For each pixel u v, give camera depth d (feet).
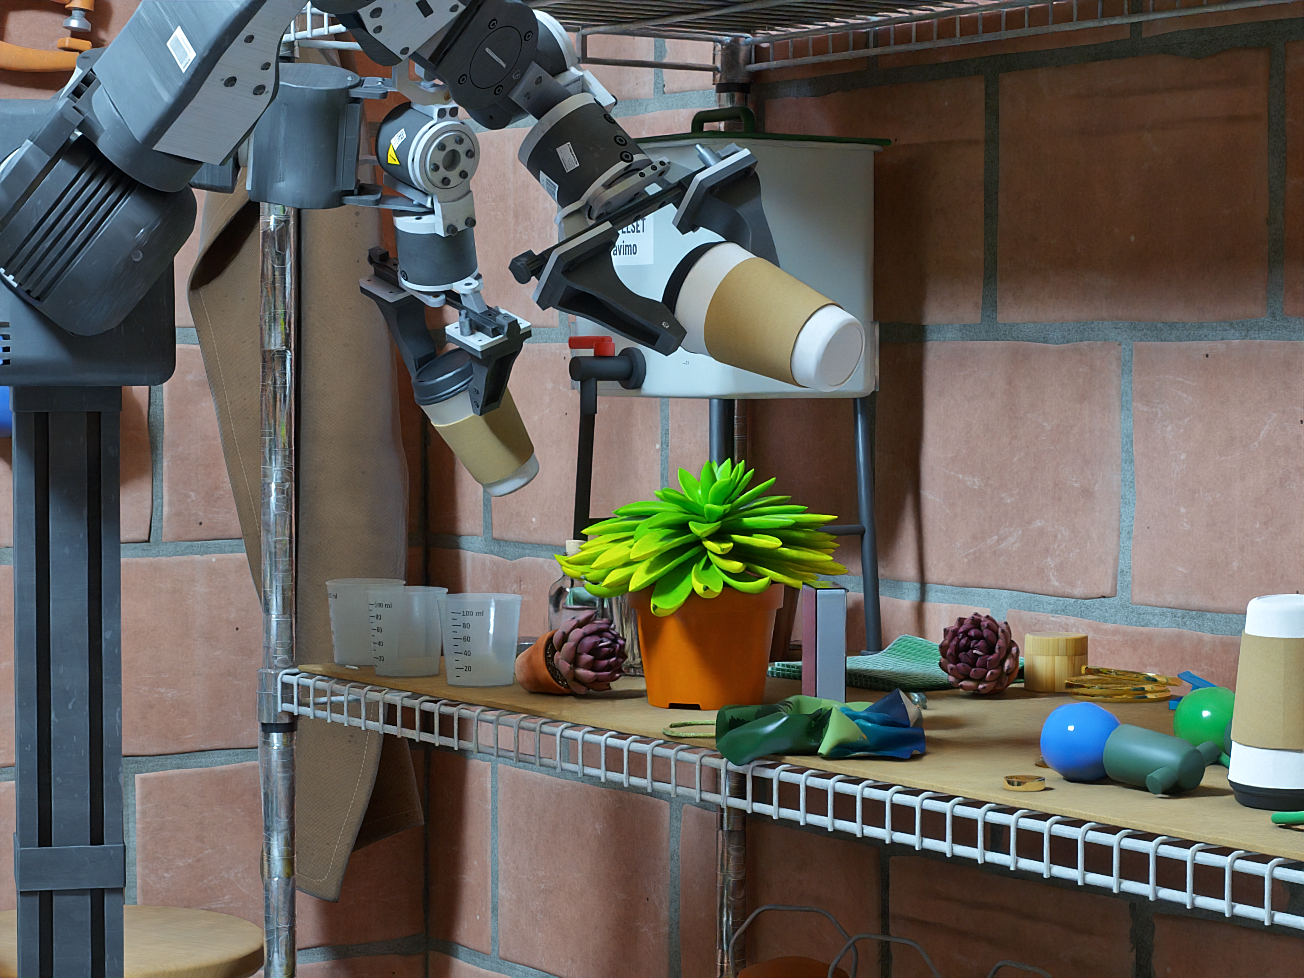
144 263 5.366
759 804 5.947
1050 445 7.422
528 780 9.485
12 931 8.396
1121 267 7.195
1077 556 7.351
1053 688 6.991
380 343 9.315
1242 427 6.878
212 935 8.335
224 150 5.391
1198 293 6.983
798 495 8.281
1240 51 6.855
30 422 5.887
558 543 9.295
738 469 6.715
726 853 8.431
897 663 7.413
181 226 5.418
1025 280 7.481
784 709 5.997
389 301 7.389
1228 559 6.926
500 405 7.415
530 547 9.450
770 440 8.381
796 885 8.332
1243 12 6.840
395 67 5.717
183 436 9.502
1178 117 7.024
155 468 9.461
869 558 7.671
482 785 9.716
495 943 9.686
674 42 8.716
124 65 5.299
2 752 9.212
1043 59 7.415
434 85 7.098
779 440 8.347
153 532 9.464
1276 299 6.793
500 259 9.542
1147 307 7.125
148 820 9.486
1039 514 7.461
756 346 5.517
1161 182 7.076
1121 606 7.231
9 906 9.246
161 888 9.518
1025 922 7.537
